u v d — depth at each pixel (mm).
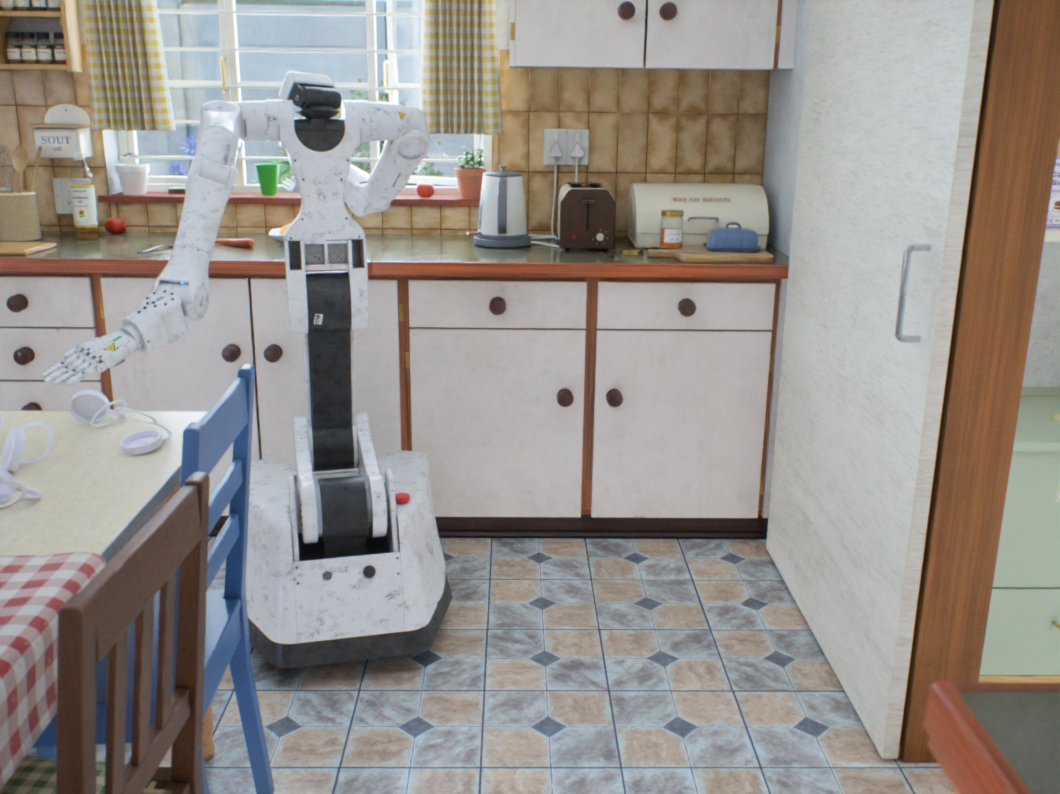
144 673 1237
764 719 2422
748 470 3285
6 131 3511
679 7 3134
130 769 1255
